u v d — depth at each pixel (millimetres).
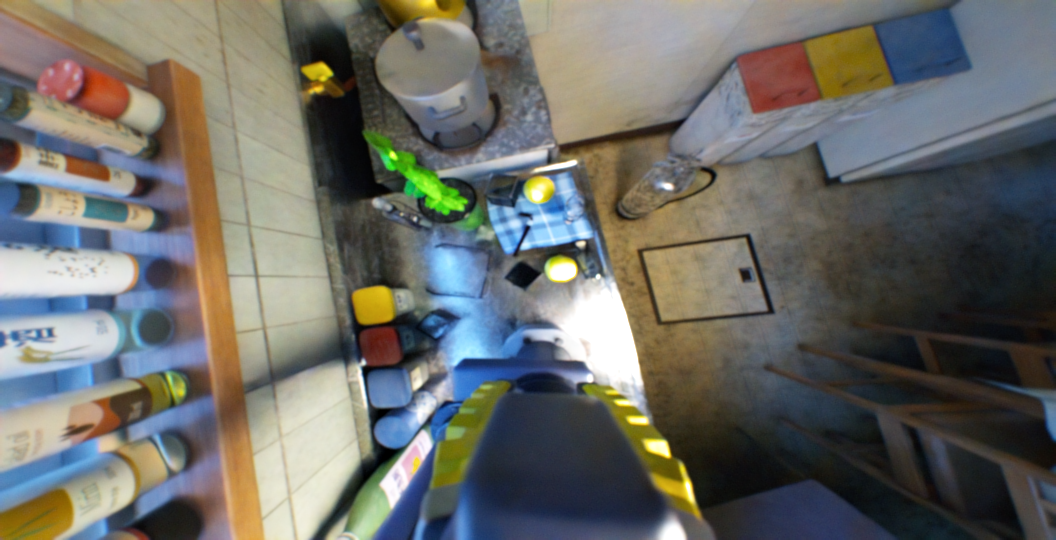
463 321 445
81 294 180
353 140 515
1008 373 896
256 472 242
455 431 74
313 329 336
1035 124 635
